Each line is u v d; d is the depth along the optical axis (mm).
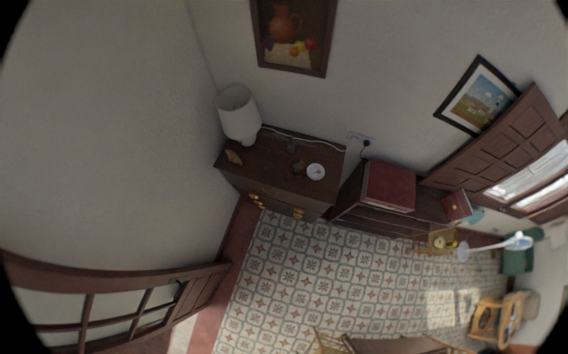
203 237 1318
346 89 756
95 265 344
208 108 1003
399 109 732
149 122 602
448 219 934
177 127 790
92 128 336
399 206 903
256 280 1606
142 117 556
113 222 473
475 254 1544
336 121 968
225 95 861
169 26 493
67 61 161
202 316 1344
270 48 673
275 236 1843
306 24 535
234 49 722
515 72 252
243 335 1279
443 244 1334
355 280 1600
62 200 232
